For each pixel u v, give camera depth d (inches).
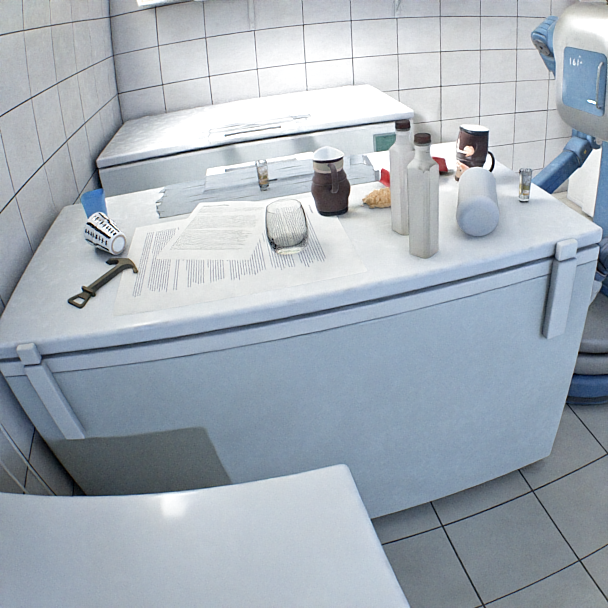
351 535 16.32
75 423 27.41
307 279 33.61
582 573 38.27
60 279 32.30
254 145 70.65
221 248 37.57
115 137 72.28
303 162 54.79
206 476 34.79
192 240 38.78
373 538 16.26
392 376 37.18
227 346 30.87
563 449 55.75
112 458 30.68
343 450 38.86
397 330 35.48
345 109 79.16
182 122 77.67
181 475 33.83
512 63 111.53
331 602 13.22
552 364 44.35
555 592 36.56
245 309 30.43
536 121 120.20
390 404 38.42
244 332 30.95
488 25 105.63
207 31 84.77
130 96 83.36
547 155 125.50
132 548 13.83
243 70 90.59
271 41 90.43
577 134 71.89
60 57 49.54
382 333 35.09
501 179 49.94
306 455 37.60
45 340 25.40
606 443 55.64
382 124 76.99
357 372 35.74
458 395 41.01
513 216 42.10
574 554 40.89
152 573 12.93
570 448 55.75
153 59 82.58
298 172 51.63
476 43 106.36
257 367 32.34
